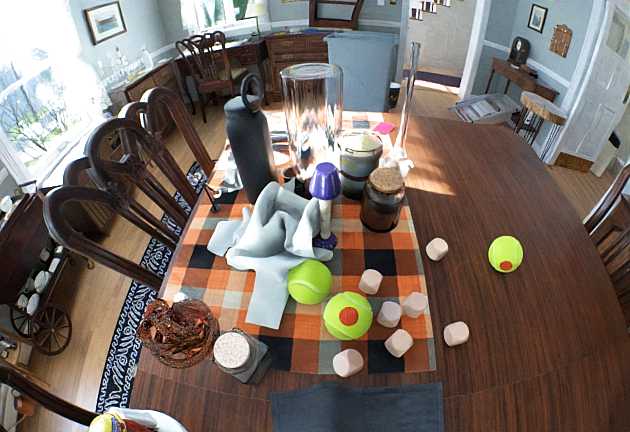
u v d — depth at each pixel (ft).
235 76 7.298
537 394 0.789
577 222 1.478
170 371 0.999
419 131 2.279
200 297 1.265
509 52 6.673
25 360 2.528
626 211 2.353
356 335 0.993
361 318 0.982
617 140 4.536
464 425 0.789
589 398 0.652
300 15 7.051
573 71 3.876
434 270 1.322
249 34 7.619
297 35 6.662
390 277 1.310
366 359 1.046
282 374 1.019
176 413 0.865
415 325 1.132
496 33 6.347
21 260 2.272
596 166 5.847
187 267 1.389
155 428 0.742
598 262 1.206
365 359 1.046
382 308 1.104
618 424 0.429
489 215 1.562
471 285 1.243
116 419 0.567
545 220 1.509
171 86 7.127
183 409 0.883
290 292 1.145
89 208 4.161
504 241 1.180
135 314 3.677
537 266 1.268
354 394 0.939
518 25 5.540
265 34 7.653
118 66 5.376
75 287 3.974
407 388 0.942
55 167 3.816
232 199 1.737
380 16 6.874
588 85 3.614
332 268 1.362
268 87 9.493
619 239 1.337
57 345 3.048
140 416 0.723
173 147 7.216
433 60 12.248
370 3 6.504
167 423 0.796
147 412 0.804
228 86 7.224
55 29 2.368
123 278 4.169
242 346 0.842
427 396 0.906
